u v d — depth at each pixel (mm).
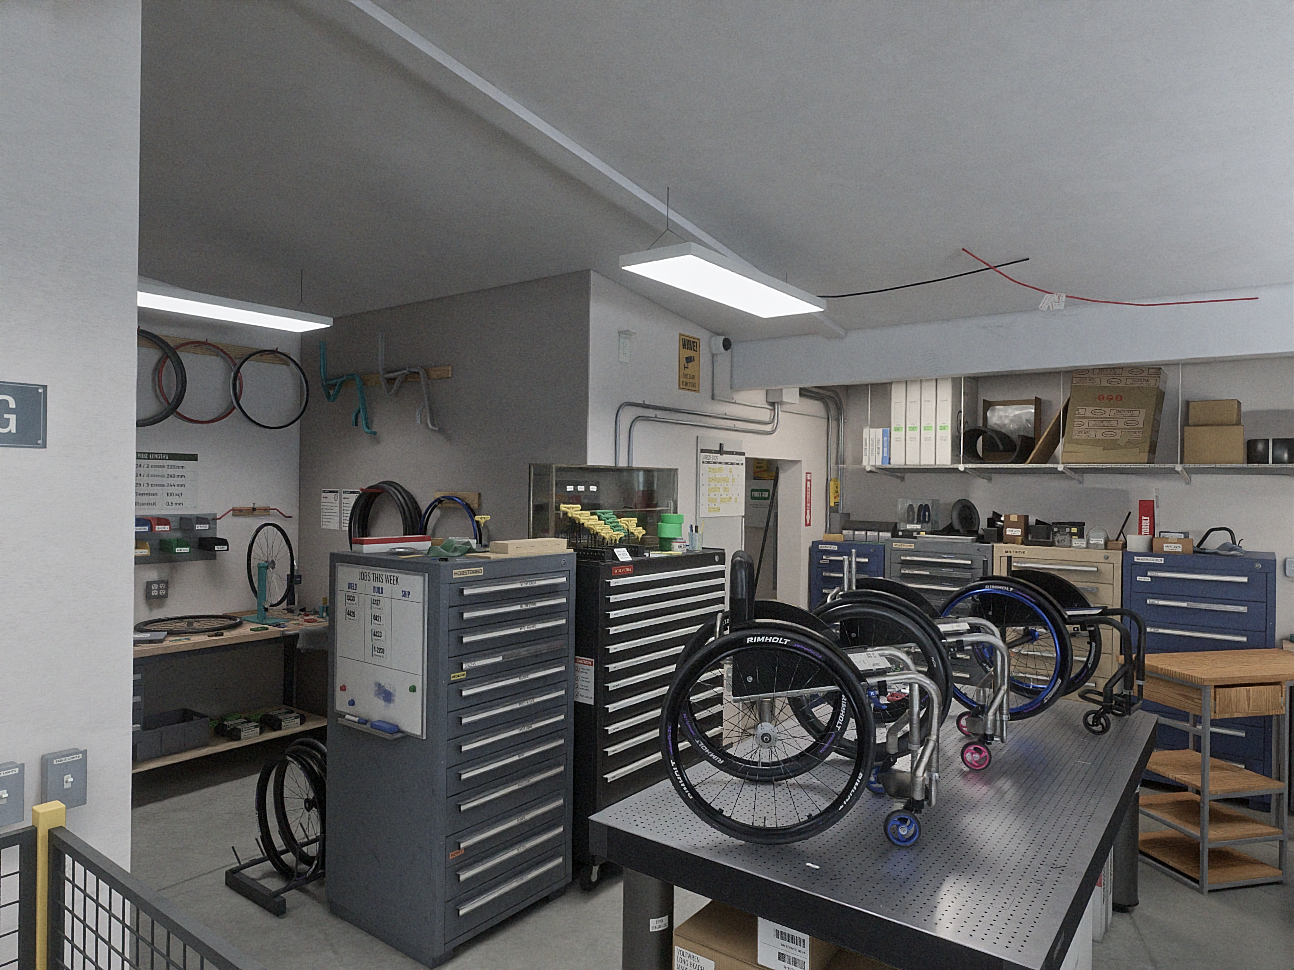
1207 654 4261
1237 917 3544
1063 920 1921
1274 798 4436
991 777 2821
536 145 2986
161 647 4523
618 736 3723
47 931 1421
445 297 5017
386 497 5358
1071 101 2509
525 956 3180
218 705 5542
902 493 6714
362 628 3326
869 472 6861
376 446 5427
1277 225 3183
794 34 2311
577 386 4366
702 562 4261
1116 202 3113
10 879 1663
